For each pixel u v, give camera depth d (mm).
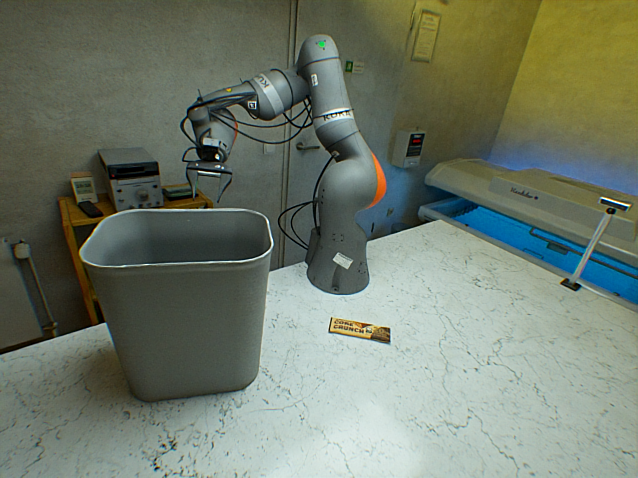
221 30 1692
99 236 679
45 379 785
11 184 1456
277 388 829
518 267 1490
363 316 1096
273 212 2382
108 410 737
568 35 3143
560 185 2610
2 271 1491
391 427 770
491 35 3012
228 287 650
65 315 1826
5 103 1340
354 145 1079
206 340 705
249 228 841
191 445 691
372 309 1132
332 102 1050
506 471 711
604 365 1015
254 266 647
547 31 3264
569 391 914
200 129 1001
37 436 675
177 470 648
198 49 1667
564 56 3200
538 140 3520
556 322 1174
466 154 3624
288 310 1084
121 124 1606
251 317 712
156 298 624
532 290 1338
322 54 1009
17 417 704
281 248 2561
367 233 3111
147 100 1628
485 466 715
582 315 1226
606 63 2975
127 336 653
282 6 1821
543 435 792
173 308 645
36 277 1647
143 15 1482
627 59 2865
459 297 1244
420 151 2896
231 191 2111
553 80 3308
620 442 797
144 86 1597
